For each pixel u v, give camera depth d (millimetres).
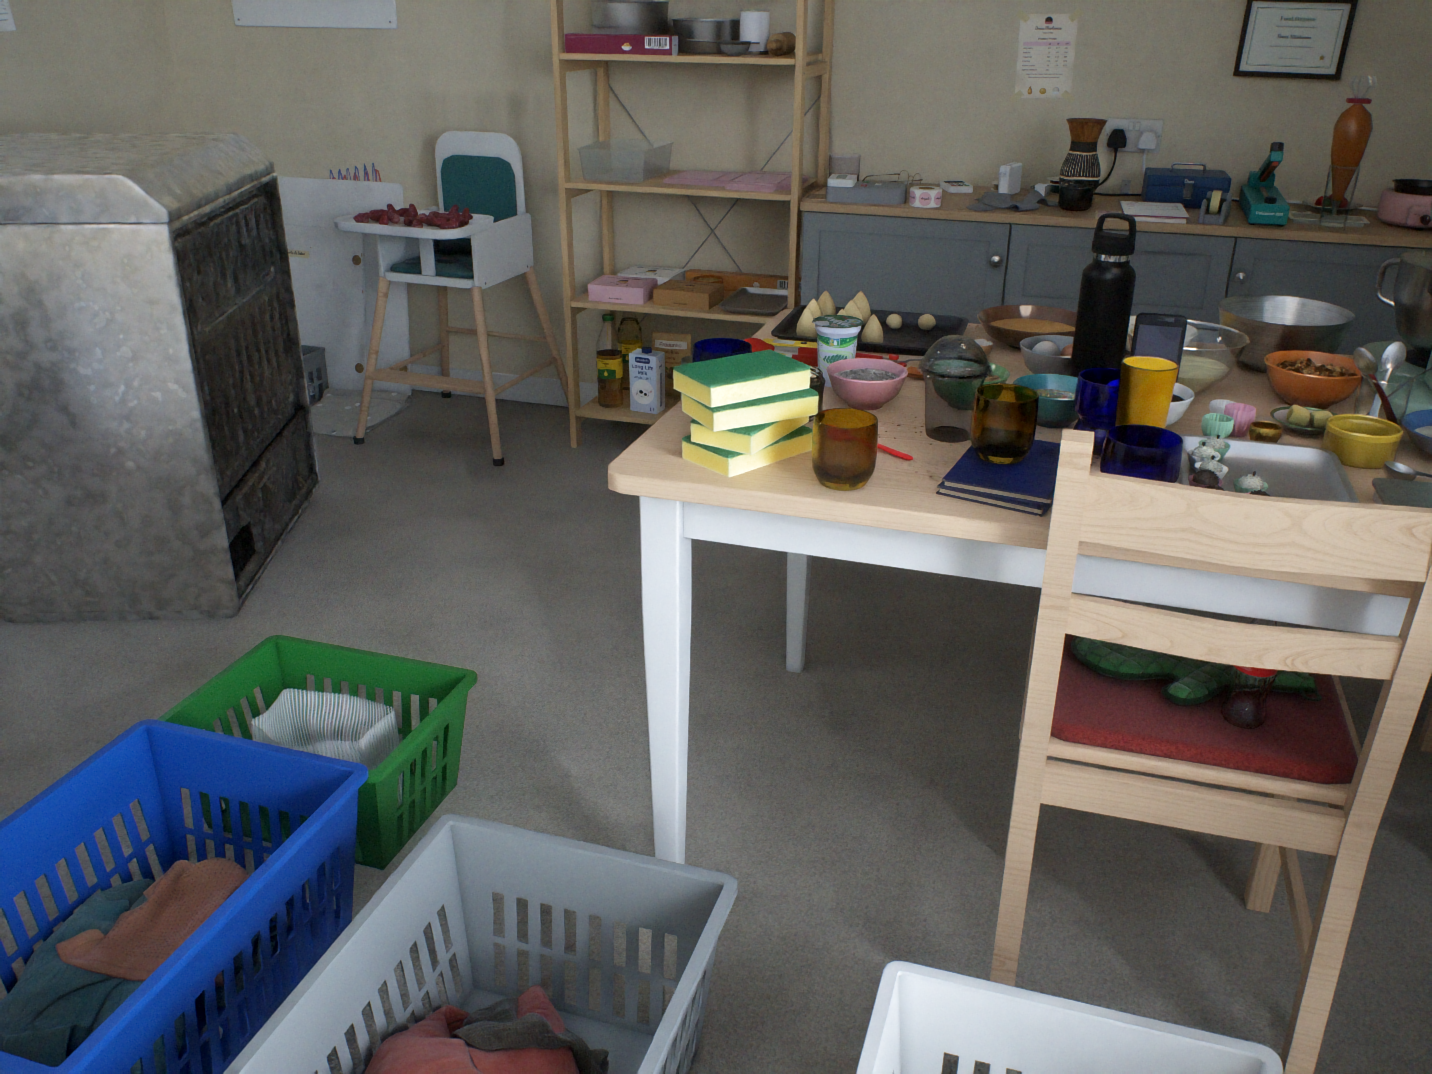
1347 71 3014
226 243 2653
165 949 1619
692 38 3240
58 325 2384
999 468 1470
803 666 2524
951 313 3108
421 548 3052
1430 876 1945
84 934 1646
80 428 2474
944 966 1760
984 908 1871
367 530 3151
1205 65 3104
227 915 1470
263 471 2866
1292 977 1744
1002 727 2329
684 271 3717
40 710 2363
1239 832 1433
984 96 3296
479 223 3362
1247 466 1536
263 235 2906
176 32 3983
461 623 2695
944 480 1436
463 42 3693
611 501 3338
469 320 4071
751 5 3390
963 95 3312
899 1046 1416
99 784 1763
